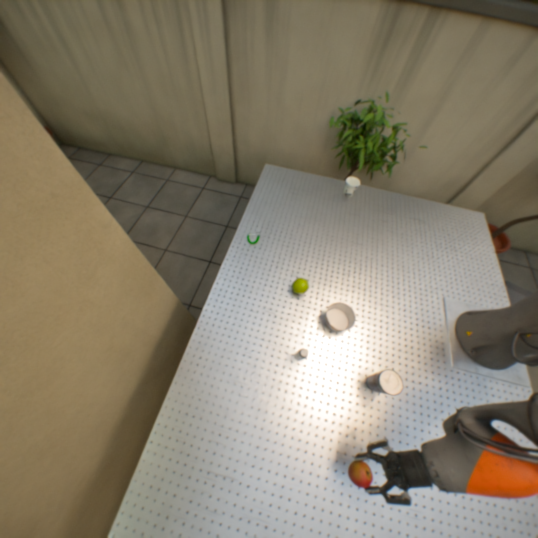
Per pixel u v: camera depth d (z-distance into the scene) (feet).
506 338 2.364
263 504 2.021
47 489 2.120
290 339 2.766
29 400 1.737
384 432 2.336
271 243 3.451
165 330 3.828
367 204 3.961
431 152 5.745
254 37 4.750
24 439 1.767
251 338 2.750
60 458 2.200
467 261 3.473
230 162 7.583
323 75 5.007
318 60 4.803
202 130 6.978
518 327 2.243
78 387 2.220
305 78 5.146
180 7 4.618
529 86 4.191
